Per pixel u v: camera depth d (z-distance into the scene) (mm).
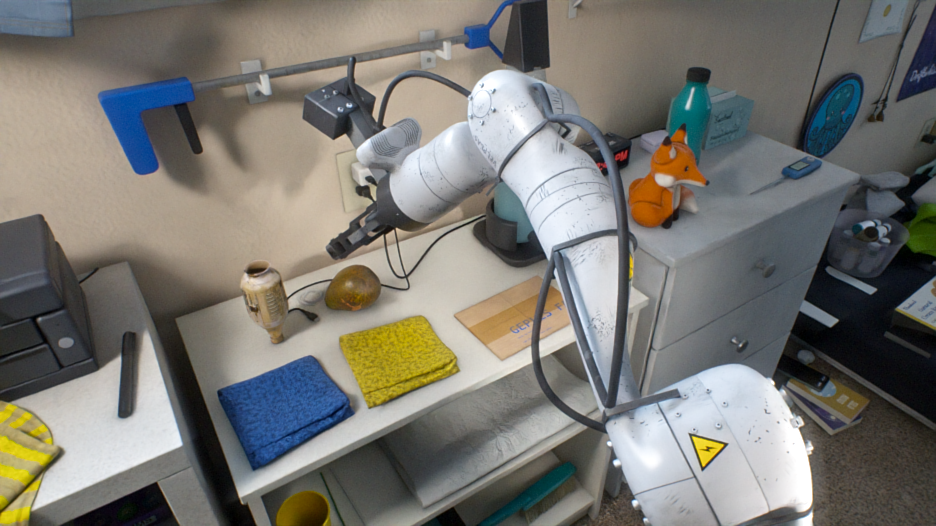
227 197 945
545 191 470
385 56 926
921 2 1863
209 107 865
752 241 1129
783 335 1477
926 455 1533
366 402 820
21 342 644
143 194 873
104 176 833
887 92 2011
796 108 1762
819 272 1898
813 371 1706
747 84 1568
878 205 1989
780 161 1292
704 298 1135
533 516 1304
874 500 1430
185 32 802
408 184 616
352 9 908
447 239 1155
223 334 937
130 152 788
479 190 605
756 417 350
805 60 1663
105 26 750
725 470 348
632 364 1203
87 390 684
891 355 1612
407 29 973
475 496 1357
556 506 1337
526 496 1281
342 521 979
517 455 1076
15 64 720
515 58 921
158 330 992
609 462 1398
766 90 1630
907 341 1631
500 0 1041
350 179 1045
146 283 941
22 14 610
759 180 1221
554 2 1106
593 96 1280
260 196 975
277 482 730
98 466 602
